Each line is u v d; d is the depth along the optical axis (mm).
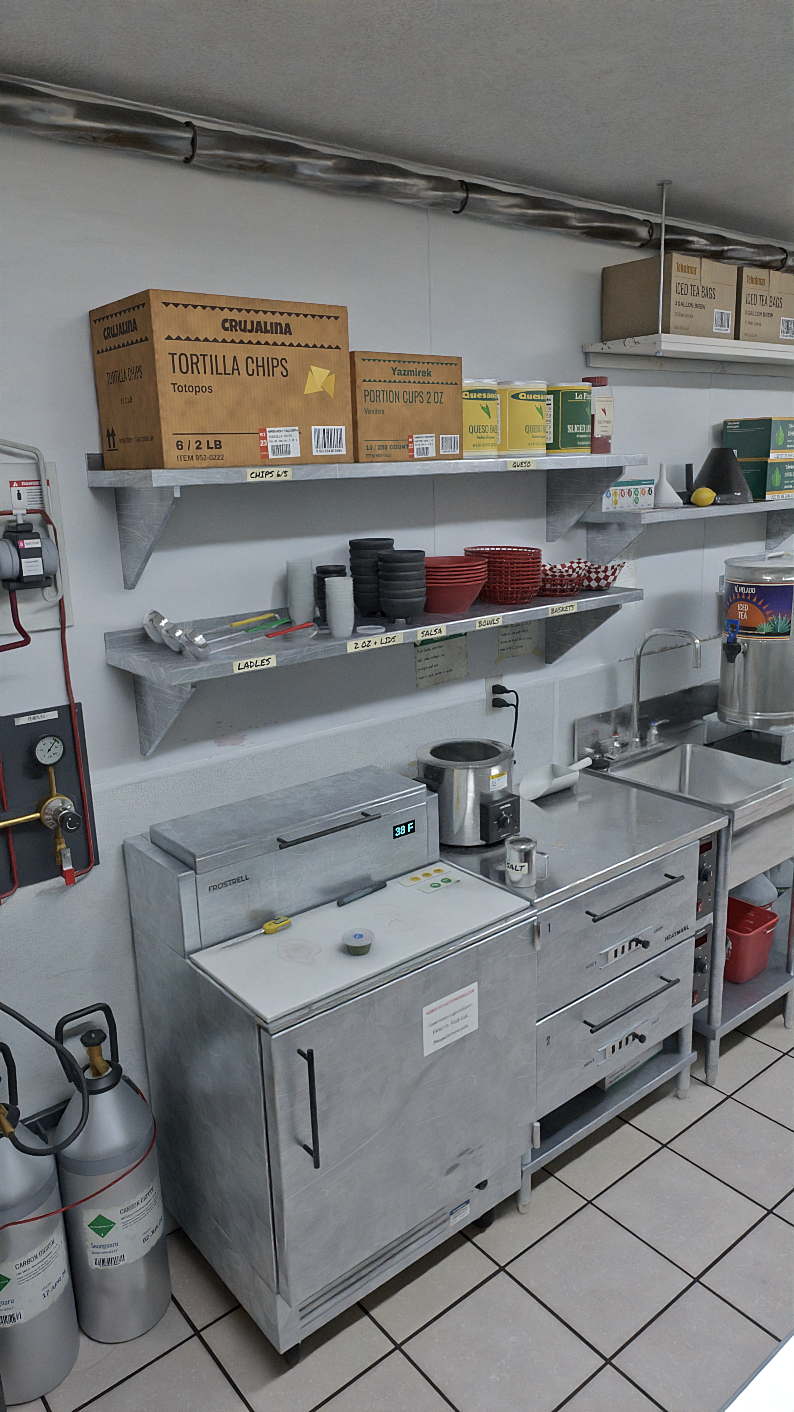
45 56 1599
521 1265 2212
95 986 2096
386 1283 2176
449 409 2105
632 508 2830
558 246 2599
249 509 2139
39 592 1861
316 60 1650
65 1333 1955
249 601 2179
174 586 2056
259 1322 1929
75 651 1943
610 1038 2354
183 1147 2095
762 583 2846
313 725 2351
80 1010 2000
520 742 2838
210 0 1426
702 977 2635
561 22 1536
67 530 1892
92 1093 1954
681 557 3191
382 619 2244
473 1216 2186
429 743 2491
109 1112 1960
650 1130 2639
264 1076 1712
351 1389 1929
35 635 1887
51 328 1809
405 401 2022
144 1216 2013
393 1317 2089
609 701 3075
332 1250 1845
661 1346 2001
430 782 2335
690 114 1973
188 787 2159
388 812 2172
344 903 2082
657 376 2955
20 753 1898
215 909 1926
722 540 3325
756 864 2759
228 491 2099
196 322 1687
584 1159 2539
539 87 1803
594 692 3019
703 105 1924
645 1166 2507
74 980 2062
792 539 3616
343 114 1909
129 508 1897
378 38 1572
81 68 1651
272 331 1783
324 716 2368
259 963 1855
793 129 2087
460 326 2431
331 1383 1943
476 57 1659
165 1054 2081
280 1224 1770
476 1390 1919
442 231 2346
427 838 2271
